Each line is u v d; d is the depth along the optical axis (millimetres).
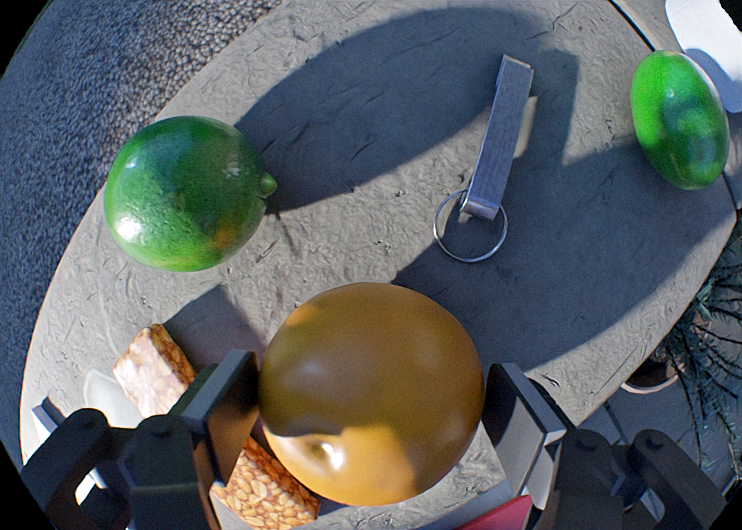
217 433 64
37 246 629
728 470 711
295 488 133
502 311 134
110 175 85
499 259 132
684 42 111
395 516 143
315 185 133
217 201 90
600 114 126
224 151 91
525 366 135
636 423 701
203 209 88
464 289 134
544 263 132
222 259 105
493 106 116
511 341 135
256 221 108
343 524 145
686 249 128
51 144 605
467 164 130
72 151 603
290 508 127
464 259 131
